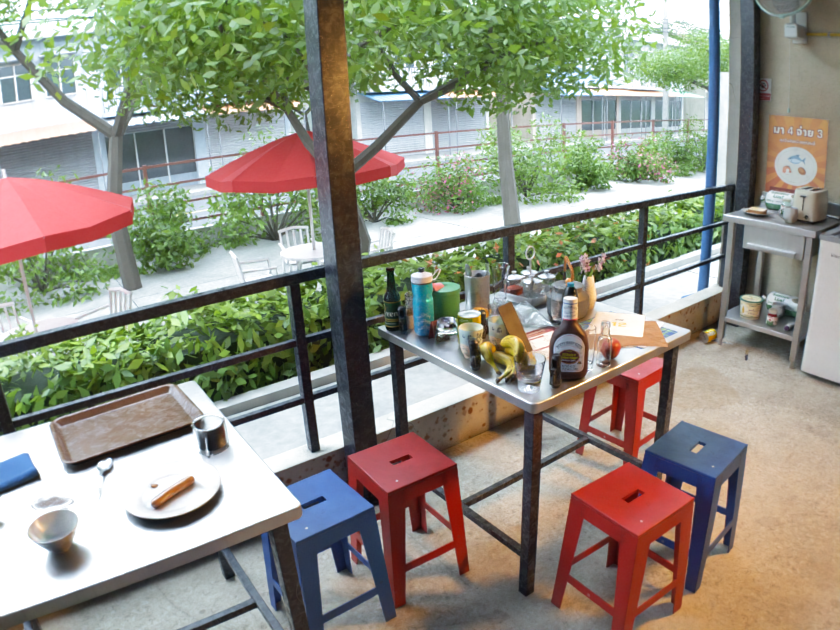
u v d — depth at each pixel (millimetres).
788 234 3209
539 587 1968
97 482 1318
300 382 2348
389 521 1820
